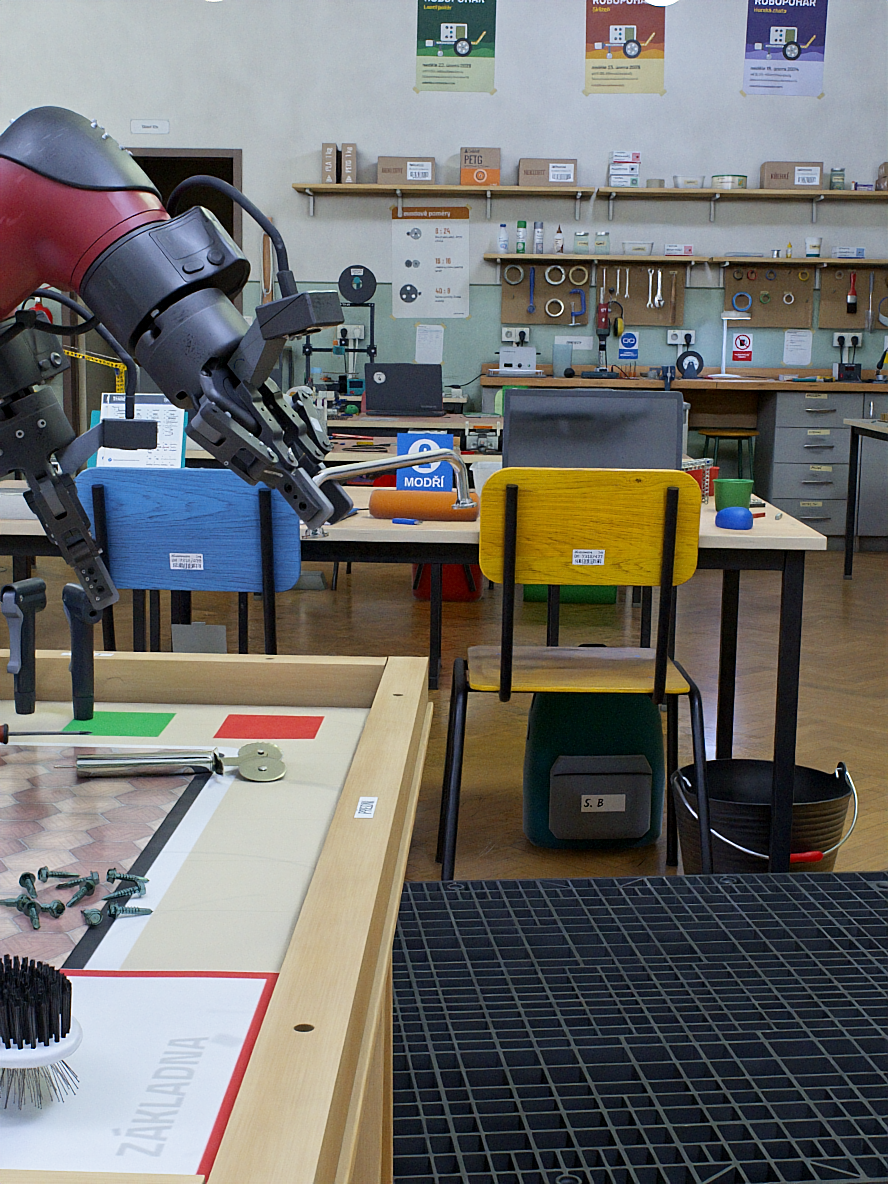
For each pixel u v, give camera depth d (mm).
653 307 8983
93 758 1324
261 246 8953
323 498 1094
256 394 1103
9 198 1113
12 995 752
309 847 1154
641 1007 2213
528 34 8813
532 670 2953
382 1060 1422
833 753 4242
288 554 2576
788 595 2763
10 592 1518
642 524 2700
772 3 8751
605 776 3340
